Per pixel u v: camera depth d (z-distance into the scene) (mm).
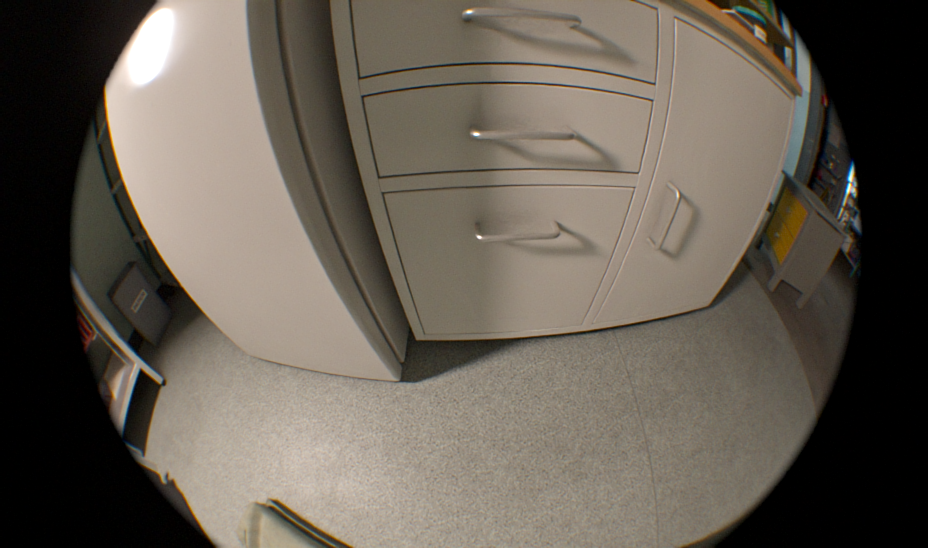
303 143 283
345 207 398
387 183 378
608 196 388
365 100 295
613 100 287
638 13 193
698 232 430
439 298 552
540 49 252
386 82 282
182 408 415
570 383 619
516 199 397
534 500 377
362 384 646
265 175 242
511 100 300
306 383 630
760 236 890
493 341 753
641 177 361
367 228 491
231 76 158
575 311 591
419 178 374
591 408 550
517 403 593
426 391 634
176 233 293
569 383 620
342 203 388
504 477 436
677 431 421
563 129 317
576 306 578
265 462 394
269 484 341
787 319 515
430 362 706
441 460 480
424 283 521
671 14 177
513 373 665
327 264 341
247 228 292
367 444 504
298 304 402
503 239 395
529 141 336
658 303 592
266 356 606
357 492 391
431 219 422
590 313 600
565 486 393
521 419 556
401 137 333
